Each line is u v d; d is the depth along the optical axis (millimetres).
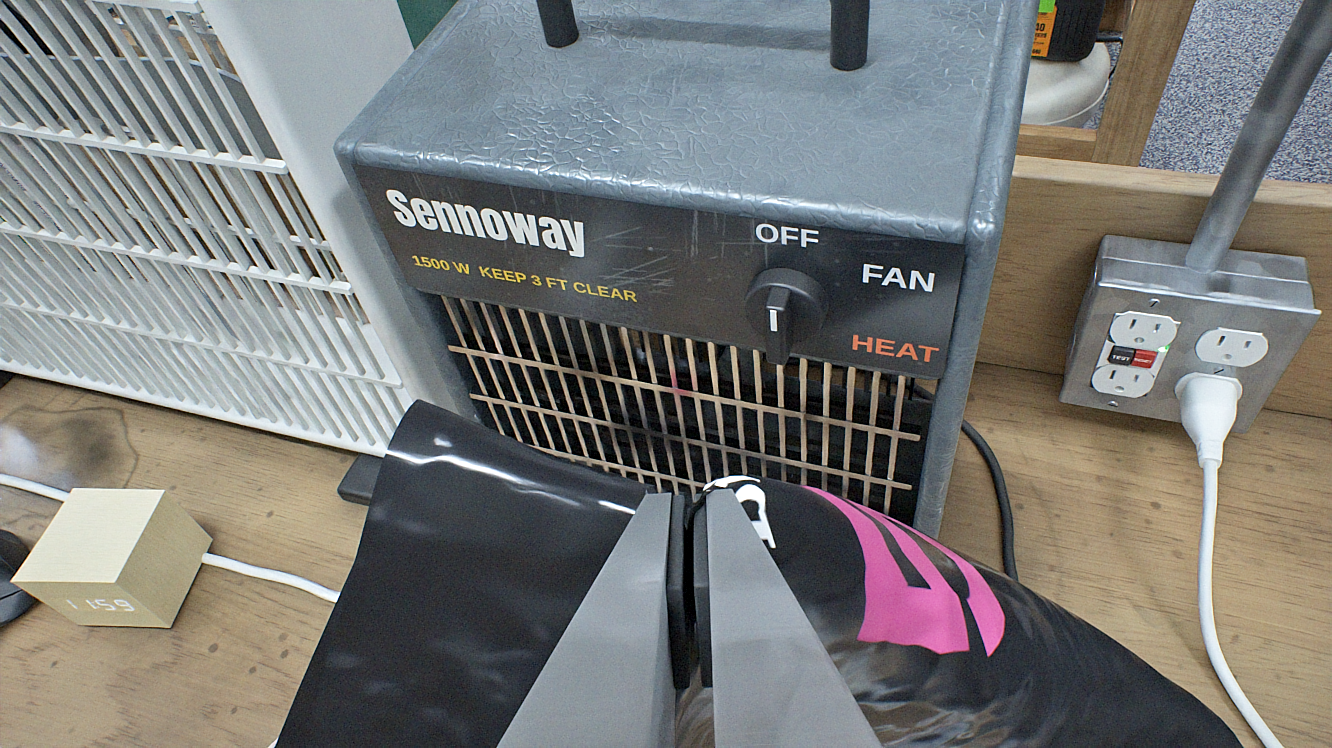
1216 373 537
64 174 594
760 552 116
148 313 596
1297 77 424
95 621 597
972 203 293
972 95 327
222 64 548
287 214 465
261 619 596
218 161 449
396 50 479
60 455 706
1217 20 2383
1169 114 2166
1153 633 527
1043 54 1937
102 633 603
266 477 670
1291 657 512
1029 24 352
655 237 330
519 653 147
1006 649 192
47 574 557
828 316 332
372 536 149
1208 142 2087
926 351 330
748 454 421
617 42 377
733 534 123
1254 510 569
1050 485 595
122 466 692
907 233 293
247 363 609
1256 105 444
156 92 428
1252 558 550
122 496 589
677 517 134
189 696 567
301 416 648
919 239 292
